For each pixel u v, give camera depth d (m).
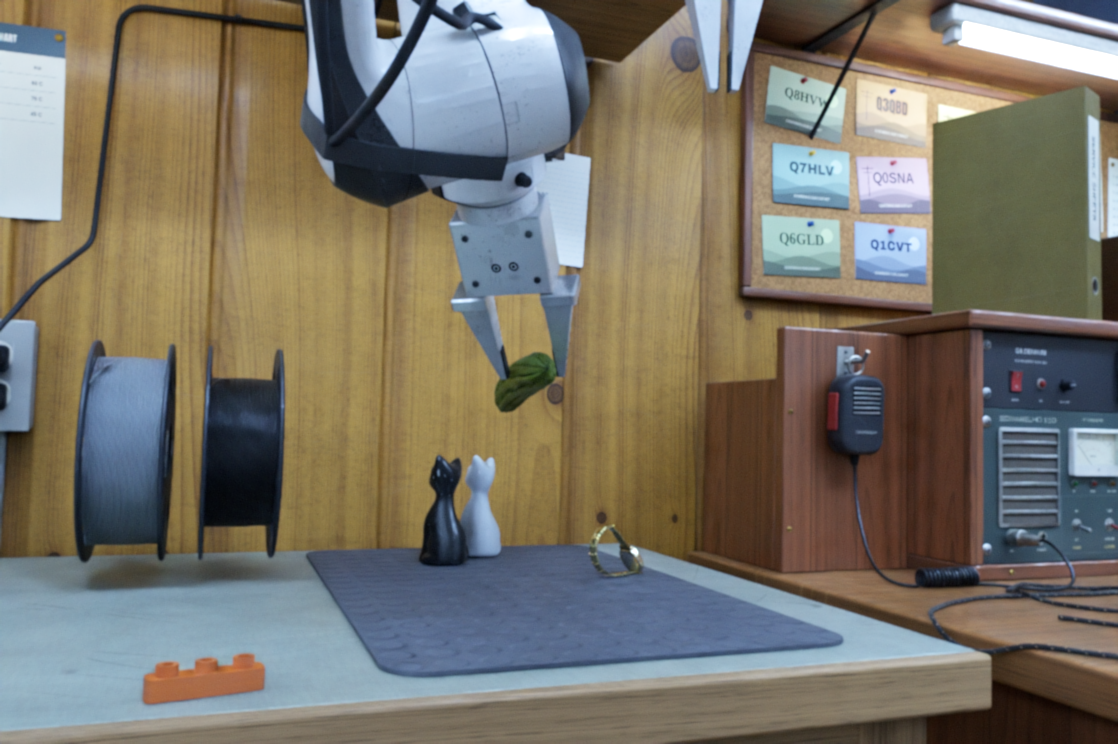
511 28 0.572
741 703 0.569
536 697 0.522
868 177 1.377
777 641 0.653
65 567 0.911
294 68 1.097
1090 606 0.872
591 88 1.237
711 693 0.562
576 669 0.577
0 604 0.728
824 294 1.335
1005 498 1.052
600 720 0.535
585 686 0.538
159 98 1.042
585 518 1.203
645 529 1.233
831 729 0.628
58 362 0.993
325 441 1.089
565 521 1.193
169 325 1.034
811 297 1.326
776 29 1.298
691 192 1.283
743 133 1.305
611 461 1.220
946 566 1.061
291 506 1.072
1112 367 1.128
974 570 0.995
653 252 1.257
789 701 0.582
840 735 0.631
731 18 0.766
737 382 1.165
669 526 1.246
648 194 1.258
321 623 0.689
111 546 1.003
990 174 1.225
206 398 0.786
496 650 0.606
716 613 0.747
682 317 1.268
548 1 1.057
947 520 1.062
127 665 0.560
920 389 1.113
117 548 1.005
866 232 1.371
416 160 0.564
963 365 1.050
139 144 1.032
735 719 0.567
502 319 1.175
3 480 0.962
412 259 1.137
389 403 1.119
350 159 0.550
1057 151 1.161
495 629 0.668
